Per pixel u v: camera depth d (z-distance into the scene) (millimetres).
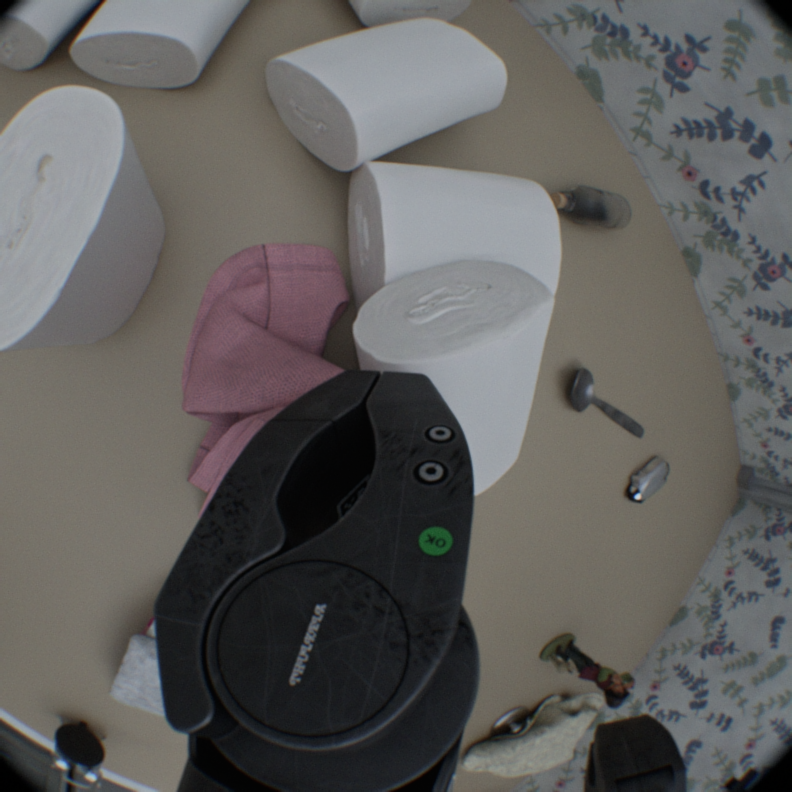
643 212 406
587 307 376
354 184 243
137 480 241
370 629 65
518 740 397
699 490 547
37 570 208
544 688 454
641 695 527
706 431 527
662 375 447
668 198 398
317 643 63
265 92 238
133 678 205
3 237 89
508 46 310
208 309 247
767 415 496
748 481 602
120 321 212
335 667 60
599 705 524
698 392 498
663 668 538
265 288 249
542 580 402
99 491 230
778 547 503
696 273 450
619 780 183
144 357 235
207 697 53
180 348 244
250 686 56
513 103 318
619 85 318
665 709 464
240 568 76
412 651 61
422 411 118
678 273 447
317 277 265
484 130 310
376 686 56
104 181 104
